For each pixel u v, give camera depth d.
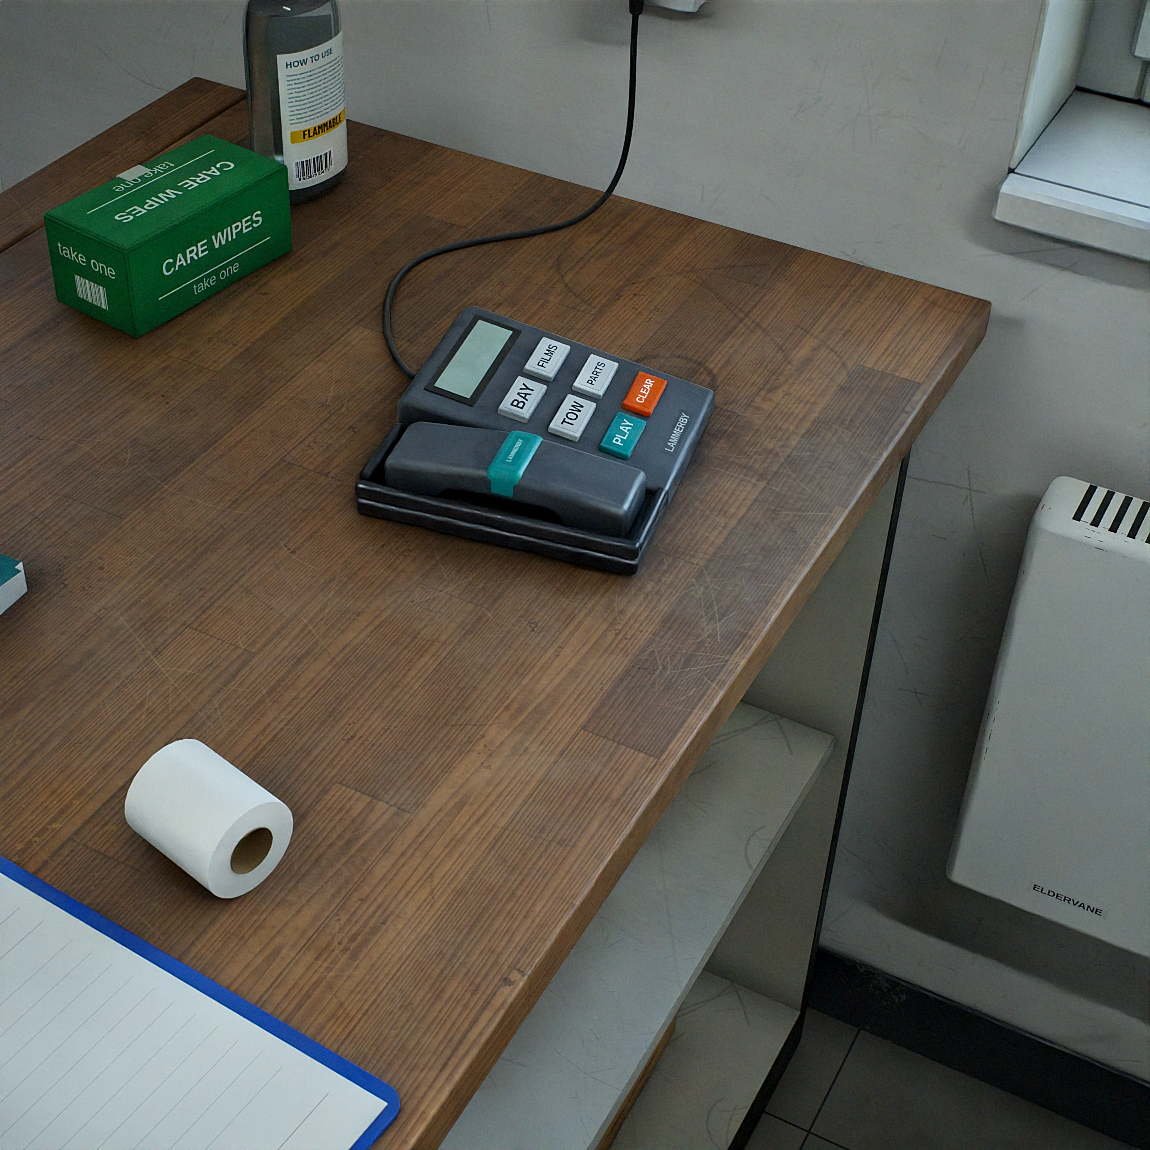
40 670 1.031
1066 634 1.461
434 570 1.112
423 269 1.381
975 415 1.503
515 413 1.169
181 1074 0.828
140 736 0.995
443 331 1.317
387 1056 0.845
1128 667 1.451
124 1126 0.807
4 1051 0.834
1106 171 1.374
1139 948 1.613
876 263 1.467
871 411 1.261
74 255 1.285
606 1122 1.365
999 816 1.602
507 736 1.007
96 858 0.928
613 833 0.956
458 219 1.441
